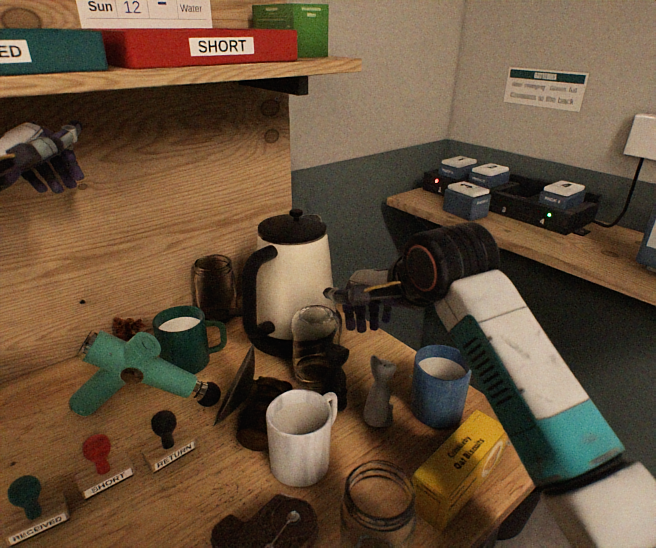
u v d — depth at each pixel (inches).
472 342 16.58
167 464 24.57
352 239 54.63
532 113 49.57
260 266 28.85
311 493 23.24
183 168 32.49
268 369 31.50
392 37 47.14
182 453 24.91
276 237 29.85
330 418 22.72
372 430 26.85
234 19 30.88
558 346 55.18
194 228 34.77
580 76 44.83
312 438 21.95
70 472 24.22
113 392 26.66
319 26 28.12
